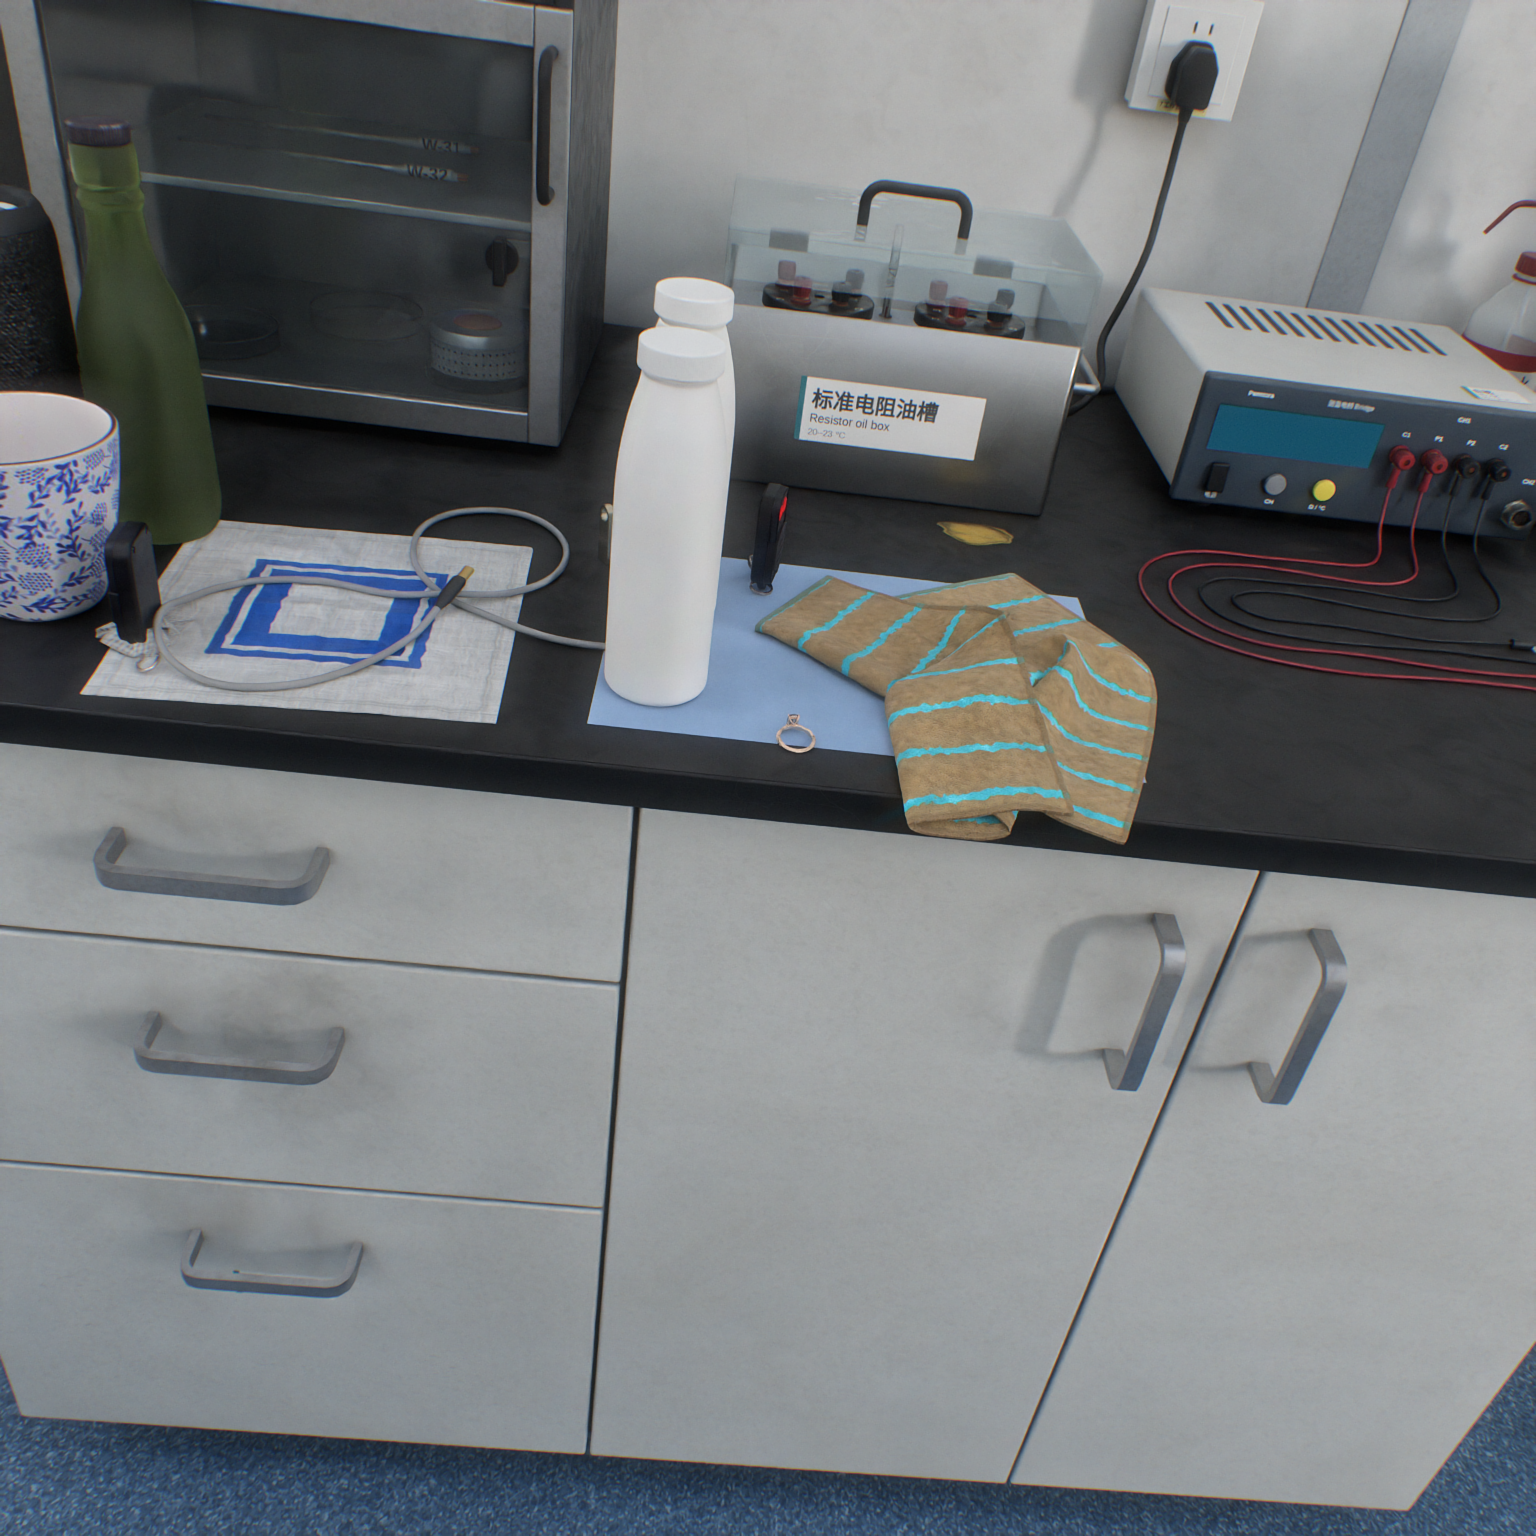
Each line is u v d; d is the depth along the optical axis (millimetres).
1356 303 1228
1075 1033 826
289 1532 1113
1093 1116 868
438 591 773
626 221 1191
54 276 731
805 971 797
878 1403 1058
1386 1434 1082
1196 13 1065
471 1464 1176
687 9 1098
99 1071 846
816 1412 1065
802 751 699
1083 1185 907
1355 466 1011
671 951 788
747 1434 1084
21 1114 869
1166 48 1079
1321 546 1016
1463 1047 832
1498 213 1186
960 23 1103
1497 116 1142
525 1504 1154
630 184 1174
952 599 861
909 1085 852
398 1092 857
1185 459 1009
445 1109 866
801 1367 1030
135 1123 874
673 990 806
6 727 658
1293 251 1204
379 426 978
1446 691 848
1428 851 701
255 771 716
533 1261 956
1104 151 1158
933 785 679
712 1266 959
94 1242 944
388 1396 1054
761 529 809
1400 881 712
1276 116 1142
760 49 1114
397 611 761
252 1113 868
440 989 806
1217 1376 1036
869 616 824
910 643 801
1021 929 778
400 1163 896
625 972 827
